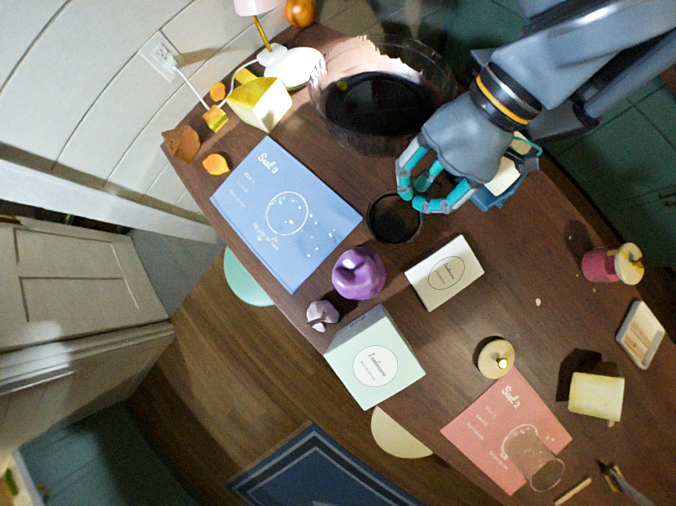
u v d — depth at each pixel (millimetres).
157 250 1532
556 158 1134
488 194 376
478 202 380
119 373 1074
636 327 295
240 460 1232
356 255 303
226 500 1188
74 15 189
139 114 415
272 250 431
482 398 343
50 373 562
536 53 92
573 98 380
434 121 178
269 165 456
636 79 225
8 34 140
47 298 696
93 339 829
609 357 308
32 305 613
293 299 416
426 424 352
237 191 458
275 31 516
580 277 346
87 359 740
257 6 271
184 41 370
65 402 740
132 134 434
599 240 347
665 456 234
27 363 491
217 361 1353
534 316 353
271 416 1259
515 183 298
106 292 1067
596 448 278
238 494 1186
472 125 154
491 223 388
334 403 1229
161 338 1278
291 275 420
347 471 1142
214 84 513
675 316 904
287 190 443
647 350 286
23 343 501
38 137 255
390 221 403
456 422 342
